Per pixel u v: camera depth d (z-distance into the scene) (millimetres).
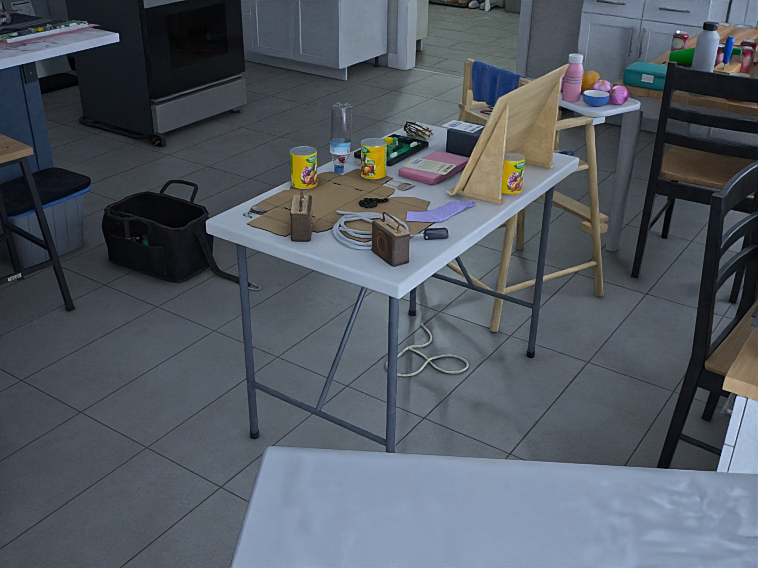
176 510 2376
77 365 2990
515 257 3765
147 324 3235
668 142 3322
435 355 3074
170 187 4416
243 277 2381
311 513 1005
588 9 5136
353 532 979
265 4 6276
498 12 8457
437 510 1012
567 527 990
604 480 1061
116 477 2490
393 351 2163
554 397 2860
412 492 1038
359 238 2190
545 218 2808
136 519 2344
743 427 1661
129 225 3507
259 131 5211
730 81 3081
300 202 2135
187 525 2326
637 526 993
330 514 1004
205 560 2218
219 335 3173
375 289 2029
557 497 1034
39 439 2636
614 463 2572
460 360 3047
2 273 3576
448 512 1009
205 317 3285
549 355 3082
